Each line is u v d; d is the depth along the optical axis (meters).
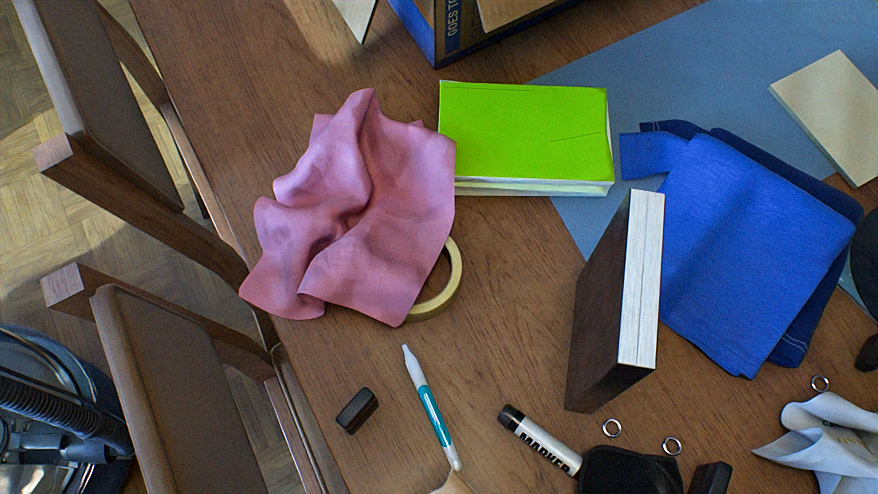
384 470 0.623
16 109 1.621
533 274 0.699
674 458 0.617
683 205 0.701
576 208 0.727
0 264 1.473
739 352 0.659
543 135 0.712
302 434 0.917
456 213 0.723
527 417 0.629
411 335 0.671
